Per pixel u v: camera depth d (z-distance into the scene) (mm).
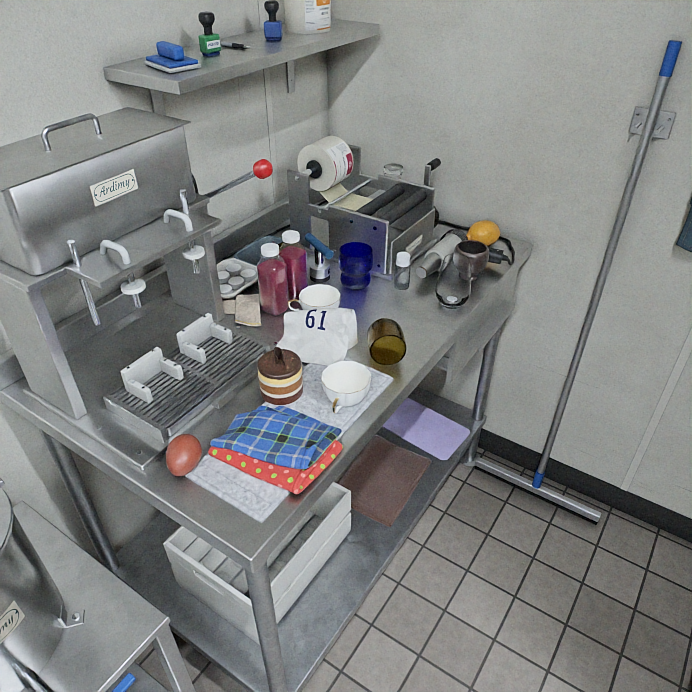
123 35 1194
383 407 1143
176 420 1096
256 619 1101
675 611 1736
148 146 1017
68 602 1120
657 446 1810
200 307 1355
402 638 1680
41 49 1069
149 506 1796
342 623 1493
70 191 924
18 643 944
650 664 1616
